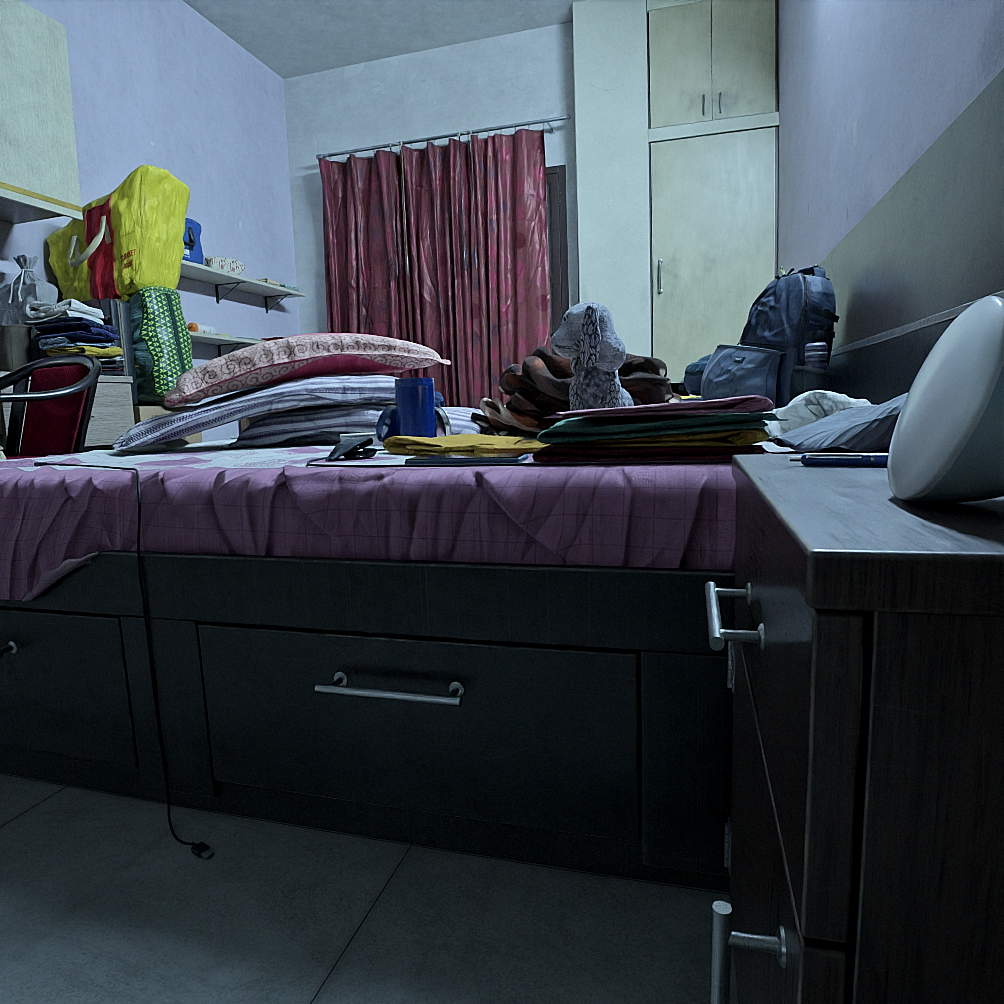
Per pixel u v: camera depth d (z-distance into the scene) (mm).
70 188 2567
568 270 4222
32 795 1005
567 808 788
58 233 2817
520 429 1555
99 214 2730
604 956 678
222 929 730
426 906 757
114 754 979
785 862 308
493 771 808
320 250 4670
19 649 1004
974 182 972
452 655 801
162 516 921
